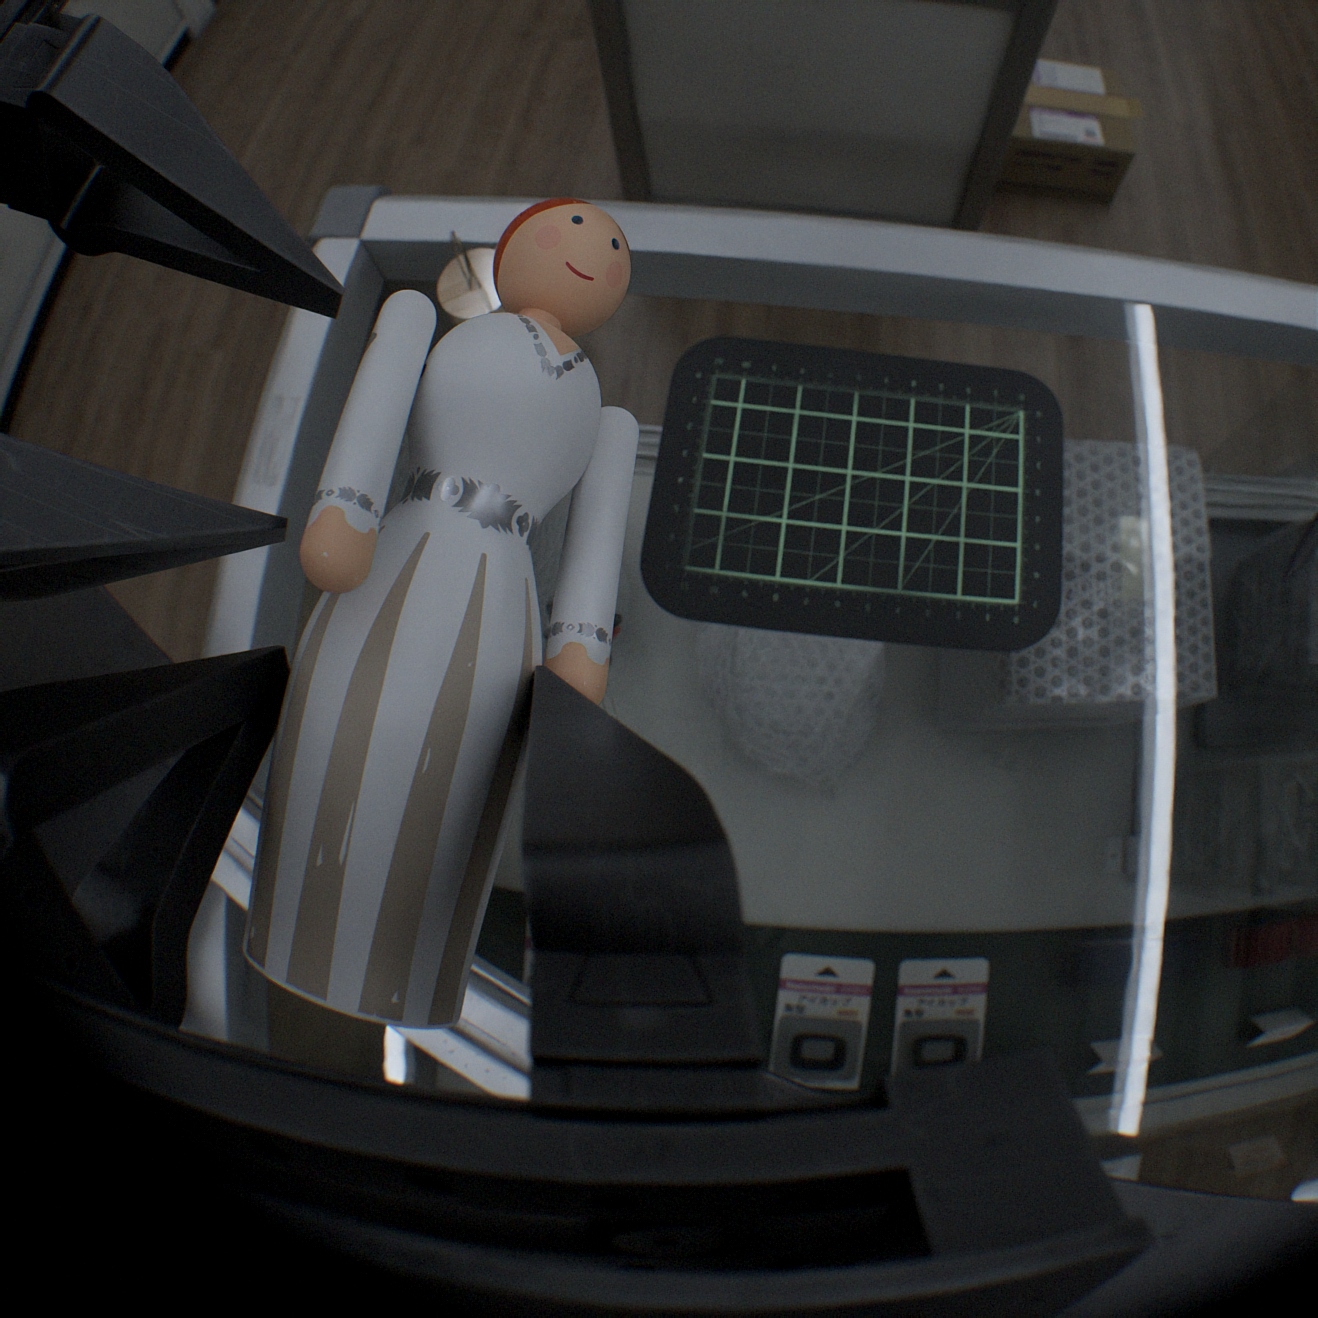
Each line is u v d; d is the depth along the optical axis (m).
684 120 1.279
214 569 1.230
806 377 0.406
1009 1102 0.054
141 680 0.094
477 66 1.688
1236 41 1.874
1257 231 1.624
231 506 0.117
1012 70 1.117
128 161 0.111
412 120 1.622
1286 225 1.639
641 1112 0.051
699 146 1.334
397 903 0.106
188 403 1.346
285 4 1.789
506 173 1.571
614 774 0.090
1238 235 1.615
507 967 0.546
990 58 1.116
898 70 1.156
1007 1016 0.551
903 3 1.042
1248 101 1.784
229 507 0.117
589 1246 0.052
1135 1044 0.528
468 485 0.144
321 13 1.769
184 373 1.369
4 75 0.094
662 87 1.213
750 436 0.393
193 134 0.120
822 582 0.369
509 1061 0.251
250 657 0.119
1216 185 1.664
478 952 0.549
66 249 1.428
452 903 0.113
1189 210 1.629
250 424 1.339
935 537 0.379
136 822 0.090
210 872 0.096
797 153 1.337
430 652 0.122
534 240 0.169
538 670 0.136
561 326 0.176
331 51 1.710
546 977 0.062
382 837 0.108
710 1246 0.051
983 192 1.368
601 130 1.621
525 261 0.169
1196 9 1.910
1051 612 0.368
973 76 1.151
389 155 1.583
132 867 0.083
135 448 1.301
